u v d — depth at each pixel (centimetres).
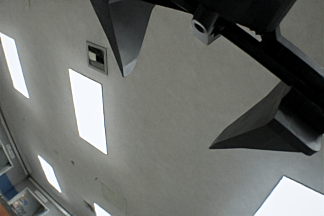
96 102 290.6
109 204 444.0
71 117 353.6
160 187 302.1
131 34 16.2
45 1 257.6
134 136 279.2
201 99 198.0
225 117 192.4
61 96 341.1
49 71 328.1
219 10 9.4
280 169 183.8
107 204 450.8
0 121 577.9
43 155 552.3
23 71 387.1
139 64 219.5
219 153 214.9
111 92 264.3
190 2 11.4
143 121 256.0
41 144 517.7
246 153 196.9
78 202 573.5
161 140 253.9
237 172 213.1
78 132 364.0
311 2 118.5
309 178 170.9
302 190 178.9
